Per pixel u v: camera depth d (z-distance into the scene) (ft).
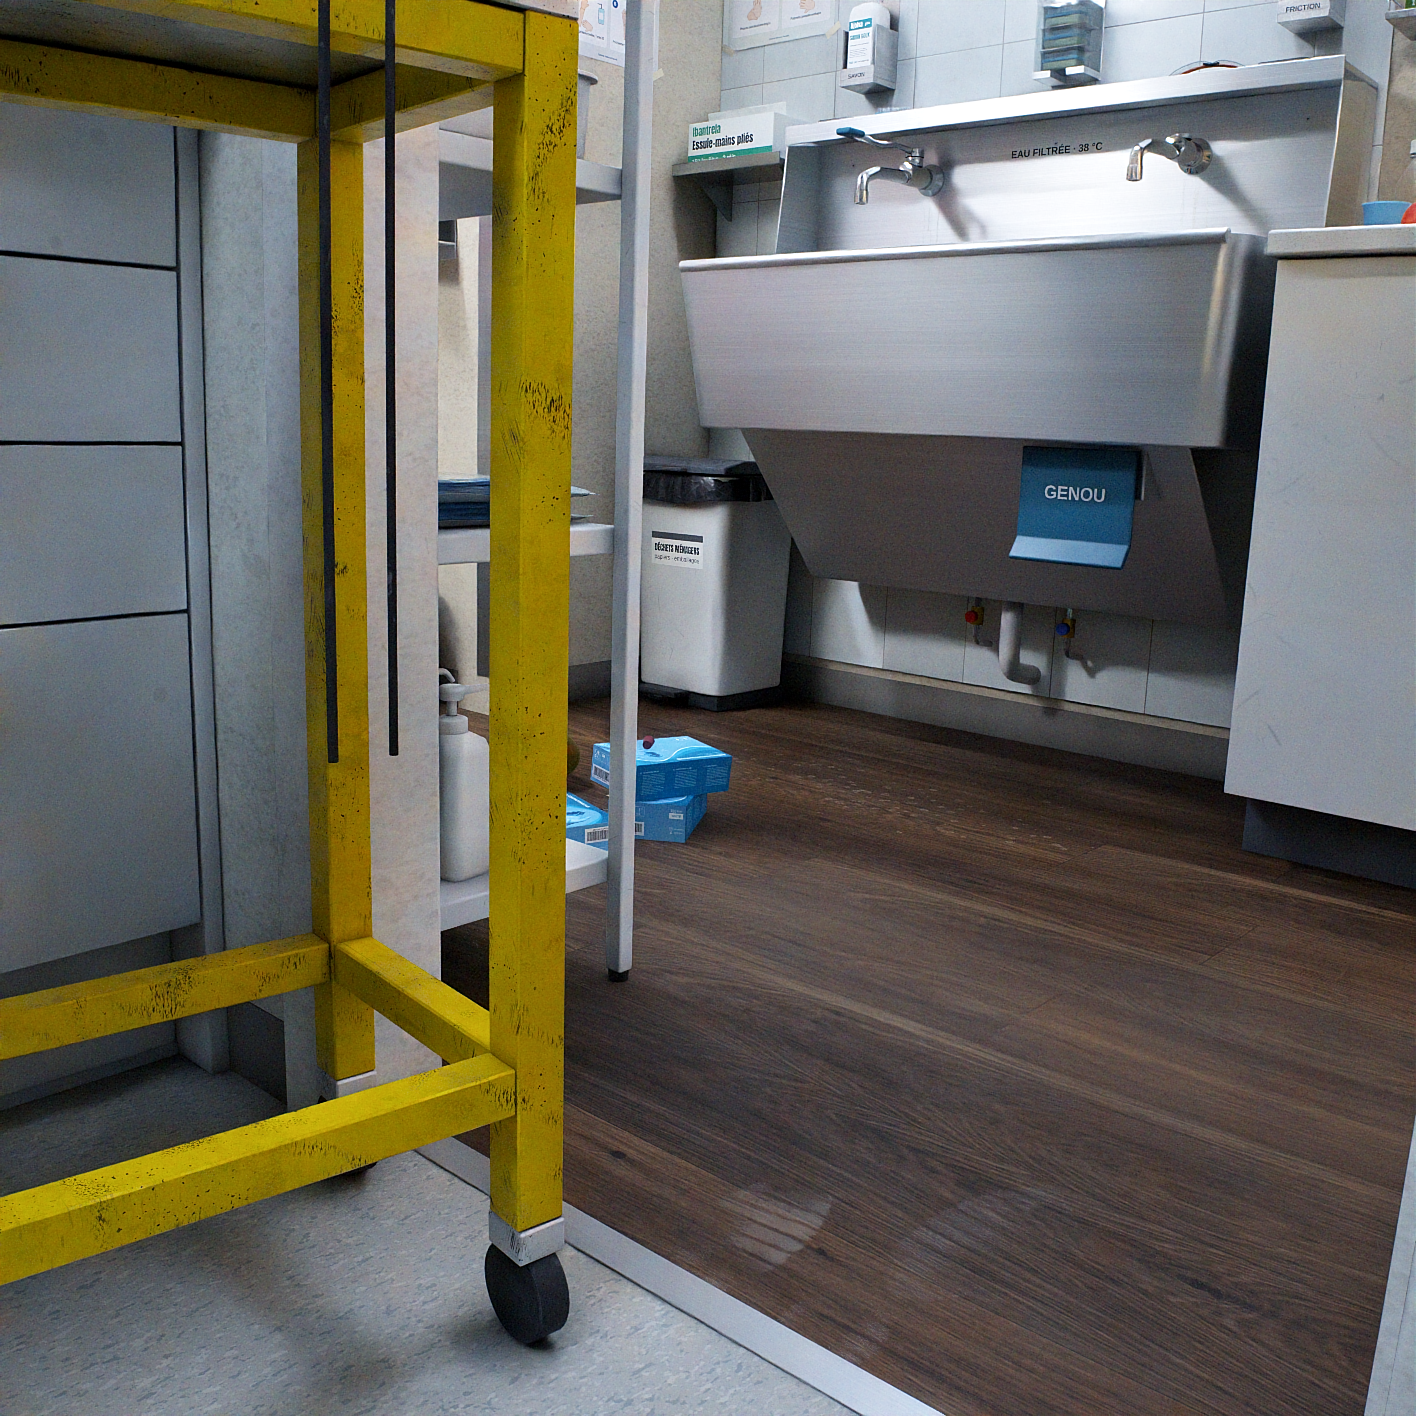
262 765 3.907
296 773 3.704
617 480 4.719
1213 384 6.505
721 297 8.330
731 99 10.111
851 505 8.713
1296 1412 2.872
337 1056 3.572
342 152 3.170
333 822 3.453
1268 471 6.337
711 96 10.114
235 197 3.649
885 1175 3.790
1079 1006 4.960
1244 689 6.541
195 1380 2.866
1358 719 6.205
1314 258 6.139
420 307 3.633
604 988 4.989
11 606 3.555
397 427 3.640
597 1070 4.354
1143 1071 4.459
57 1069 4.059
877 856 6.638
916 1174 3.799
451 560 4.269
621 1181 3.717
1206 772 8.372
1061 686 8.936
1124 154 8.015
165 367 3.764
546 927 2.848
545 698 2.749
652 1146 3.905
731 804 7.459
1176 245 6.435
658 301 10.043
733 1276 3.311
